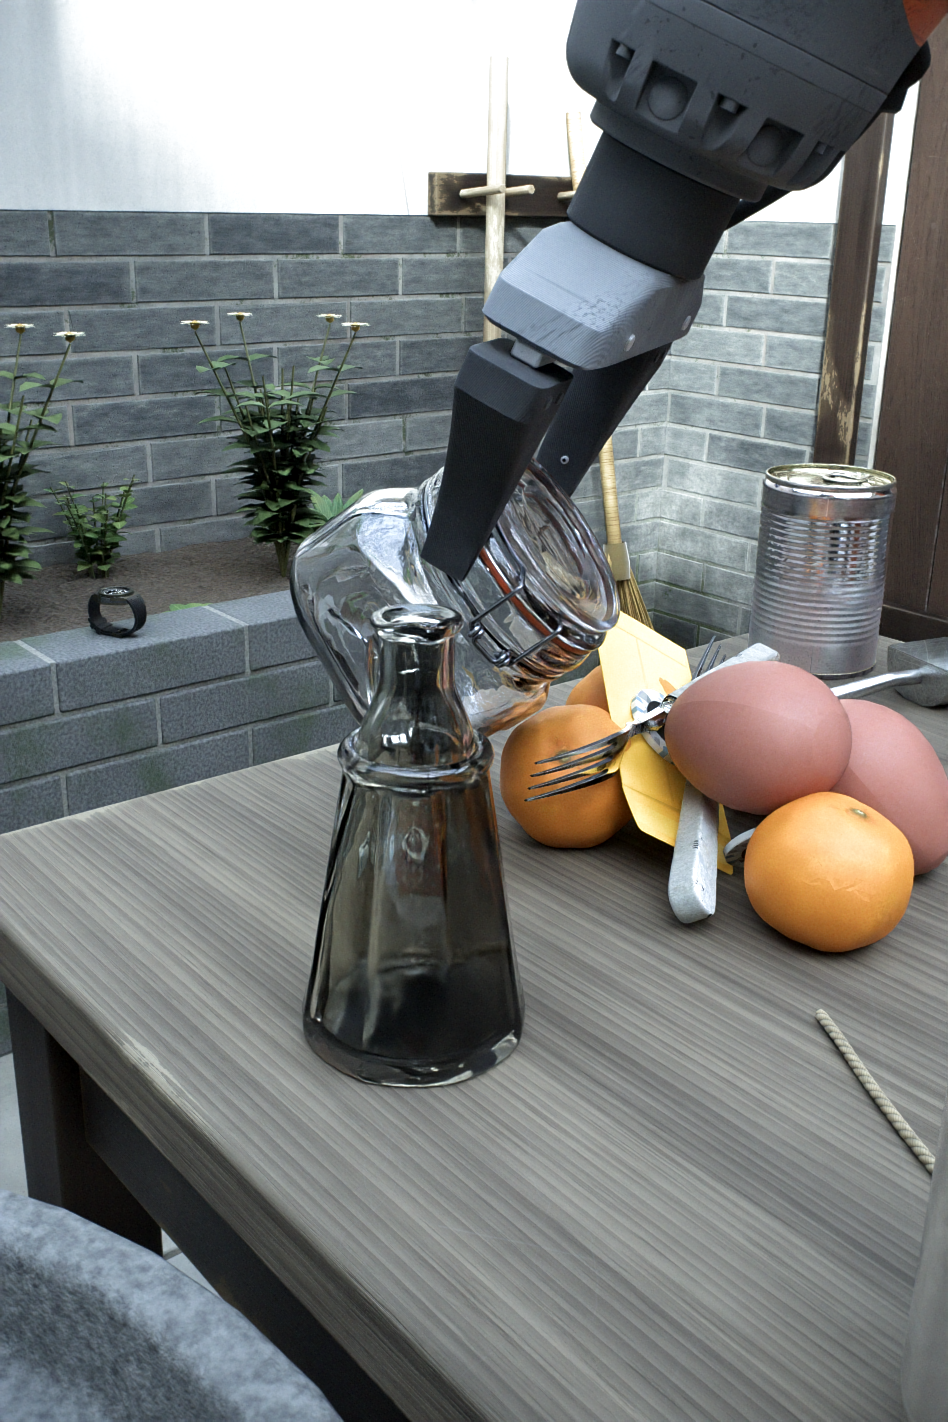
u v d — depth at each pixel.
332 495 2.384
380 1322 0.334
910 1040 0.442
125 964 0.477
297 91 2.131
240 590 1.974
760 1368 0.316
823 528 0.752
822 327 2.532
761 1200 0.370
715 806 0.550
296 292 2.228
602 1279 0.341
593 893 0.533
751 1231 0.358
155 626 1.672
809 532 0.756
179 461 2.177
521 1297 0.335
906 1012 0.458
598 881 0.542
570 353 0.414
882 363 2.464
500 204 2.330
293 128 2.144
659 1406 0.305
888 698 0.753
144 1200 0.530
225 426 2.212
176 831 0.577
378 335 2.354
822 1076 0.423
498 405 0.412
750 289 2.638
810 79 0.396
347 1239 0.353
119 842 0.566
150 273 2.060
